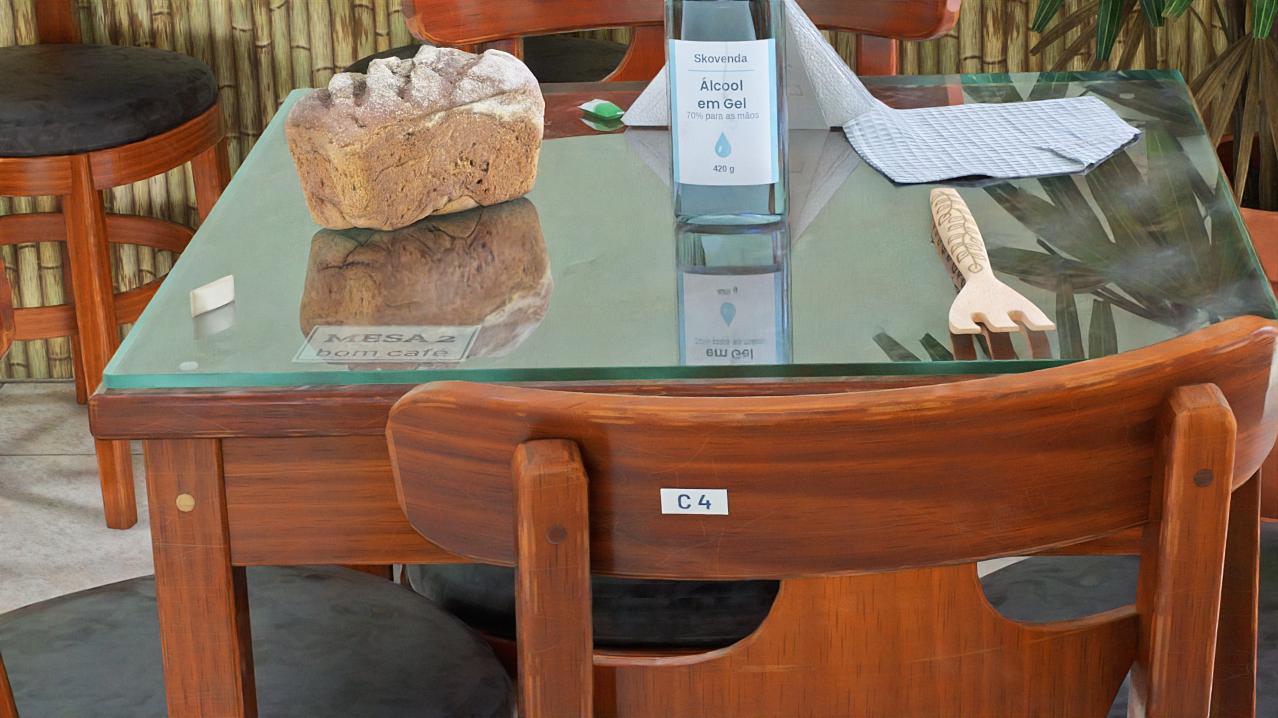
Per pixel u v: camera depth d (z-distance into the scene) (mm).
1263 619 2149
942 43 4015
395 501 1835
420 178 2042
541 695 1496
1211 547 1509
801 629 1497
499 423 1472
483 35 2543
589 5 2566
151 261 4198
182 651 1869
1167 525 1502
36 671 2146
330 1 4065
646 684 1520
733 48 1986
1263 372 1545
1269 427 1571
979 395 1450
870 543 1474
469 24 2536
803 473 1452
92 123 3632
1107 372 1473
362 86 2033
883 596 1492
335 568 2315
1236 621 1824
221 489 1836
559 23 2563
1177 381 1497
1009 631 1520
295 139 2037
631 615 2259
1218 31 3980
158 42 4101
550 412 1459
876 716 1524
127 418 1798
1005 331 1775
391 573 2485
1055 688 1548
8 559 3672
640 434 1450
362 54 4083
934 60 4022
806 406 1441
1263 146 3560
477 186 2076
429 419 1492
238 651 1871
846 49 4028
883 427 1444
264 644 2173
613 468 1462
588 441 1459
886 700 1521
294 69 4097
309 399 1789
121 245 4194
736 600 2256
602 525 1480
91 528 3754
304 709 2074
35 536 3737
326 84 4100
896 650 1508
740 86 1994
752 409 1441
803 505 1461
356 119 2004
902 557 1480
